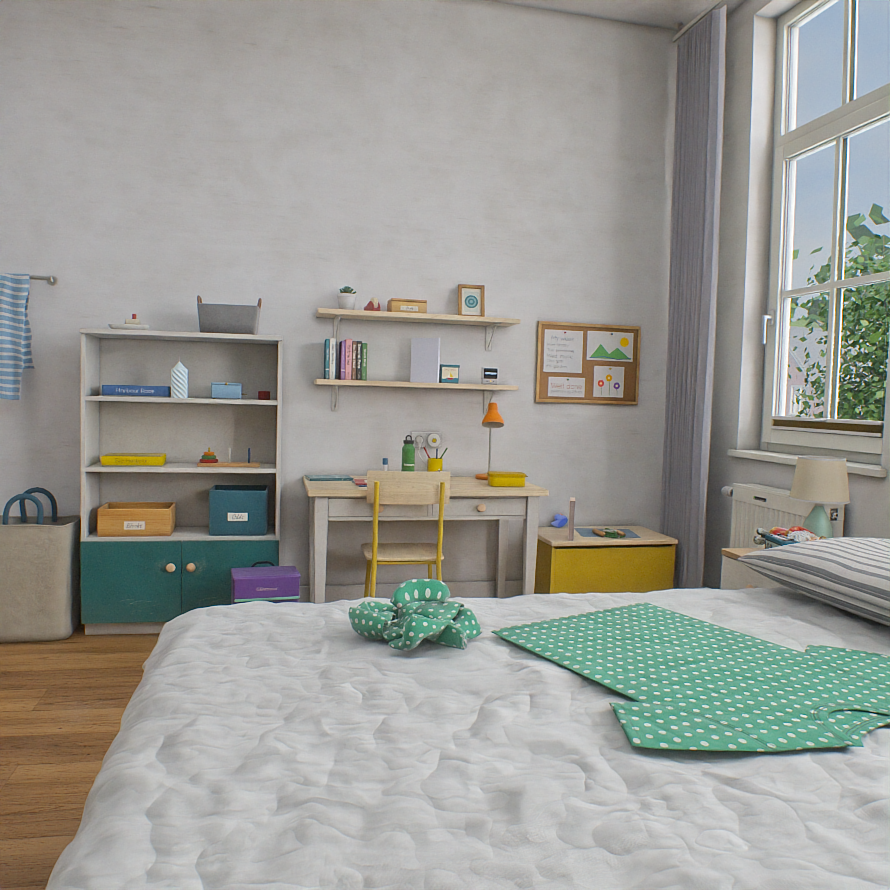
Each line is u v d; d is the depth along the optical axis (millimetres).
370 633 1435
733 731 1068
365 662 1343
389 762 974
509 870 760
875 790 914
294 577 3059
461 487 3286
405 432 3682
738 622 1665
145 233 3359
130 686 2656
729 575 2528
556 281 3800
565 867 775
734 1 3528
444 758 985
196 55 3352
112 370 3336
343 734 1058
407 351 3657
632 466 3961
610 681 1257
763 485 3385
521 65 3685
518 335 3775
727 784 948
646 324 3924
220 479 3472
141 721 1100
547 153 3745
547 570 3513
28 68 3202
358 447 3637
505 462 3805
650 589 3589
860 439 2944
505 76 3671
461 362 3720
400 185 3595
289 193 3485
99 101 3277
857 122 2959
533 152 3728
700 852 792
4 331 3155
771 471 3331
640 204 3872
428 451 3714
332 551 3643
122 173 3319
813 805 892
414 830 824
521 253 3750
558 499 3881
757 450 3587
